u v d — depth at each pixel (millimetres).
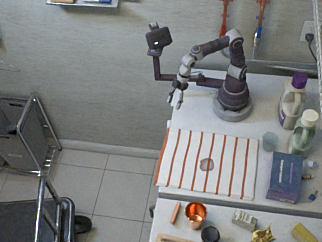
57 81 2410
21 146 2522
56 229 2226
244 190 1673
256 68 2055
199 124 1878
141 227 2635
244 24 1849
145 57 2125
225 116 1853
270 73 2067
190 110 1927
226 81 1758
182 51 2047
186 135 1844
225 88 1794
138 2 1849
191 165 1755
